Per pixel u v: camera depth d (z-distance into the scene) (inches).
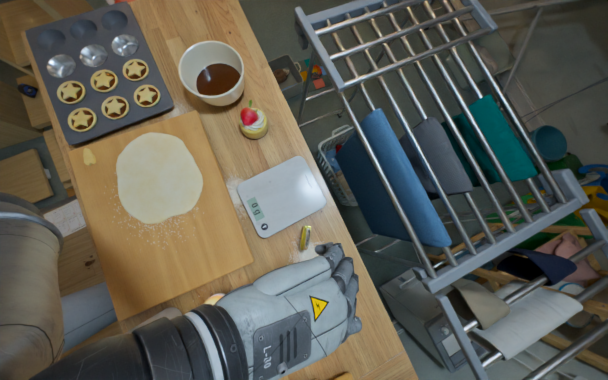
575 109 54.64
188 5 21.68
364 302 18.76
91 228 17.15
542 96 59.50
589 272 36.92
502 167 20.80
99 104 18.56
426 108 63.14
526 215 20.36
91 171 17.81
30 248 5.61
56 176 51.18
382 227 29.22
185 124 19.14
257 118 18.48
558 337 31.51
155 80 19.34
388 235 28.50
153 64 19.56
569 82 53.64
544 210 20.78
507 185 20.79
